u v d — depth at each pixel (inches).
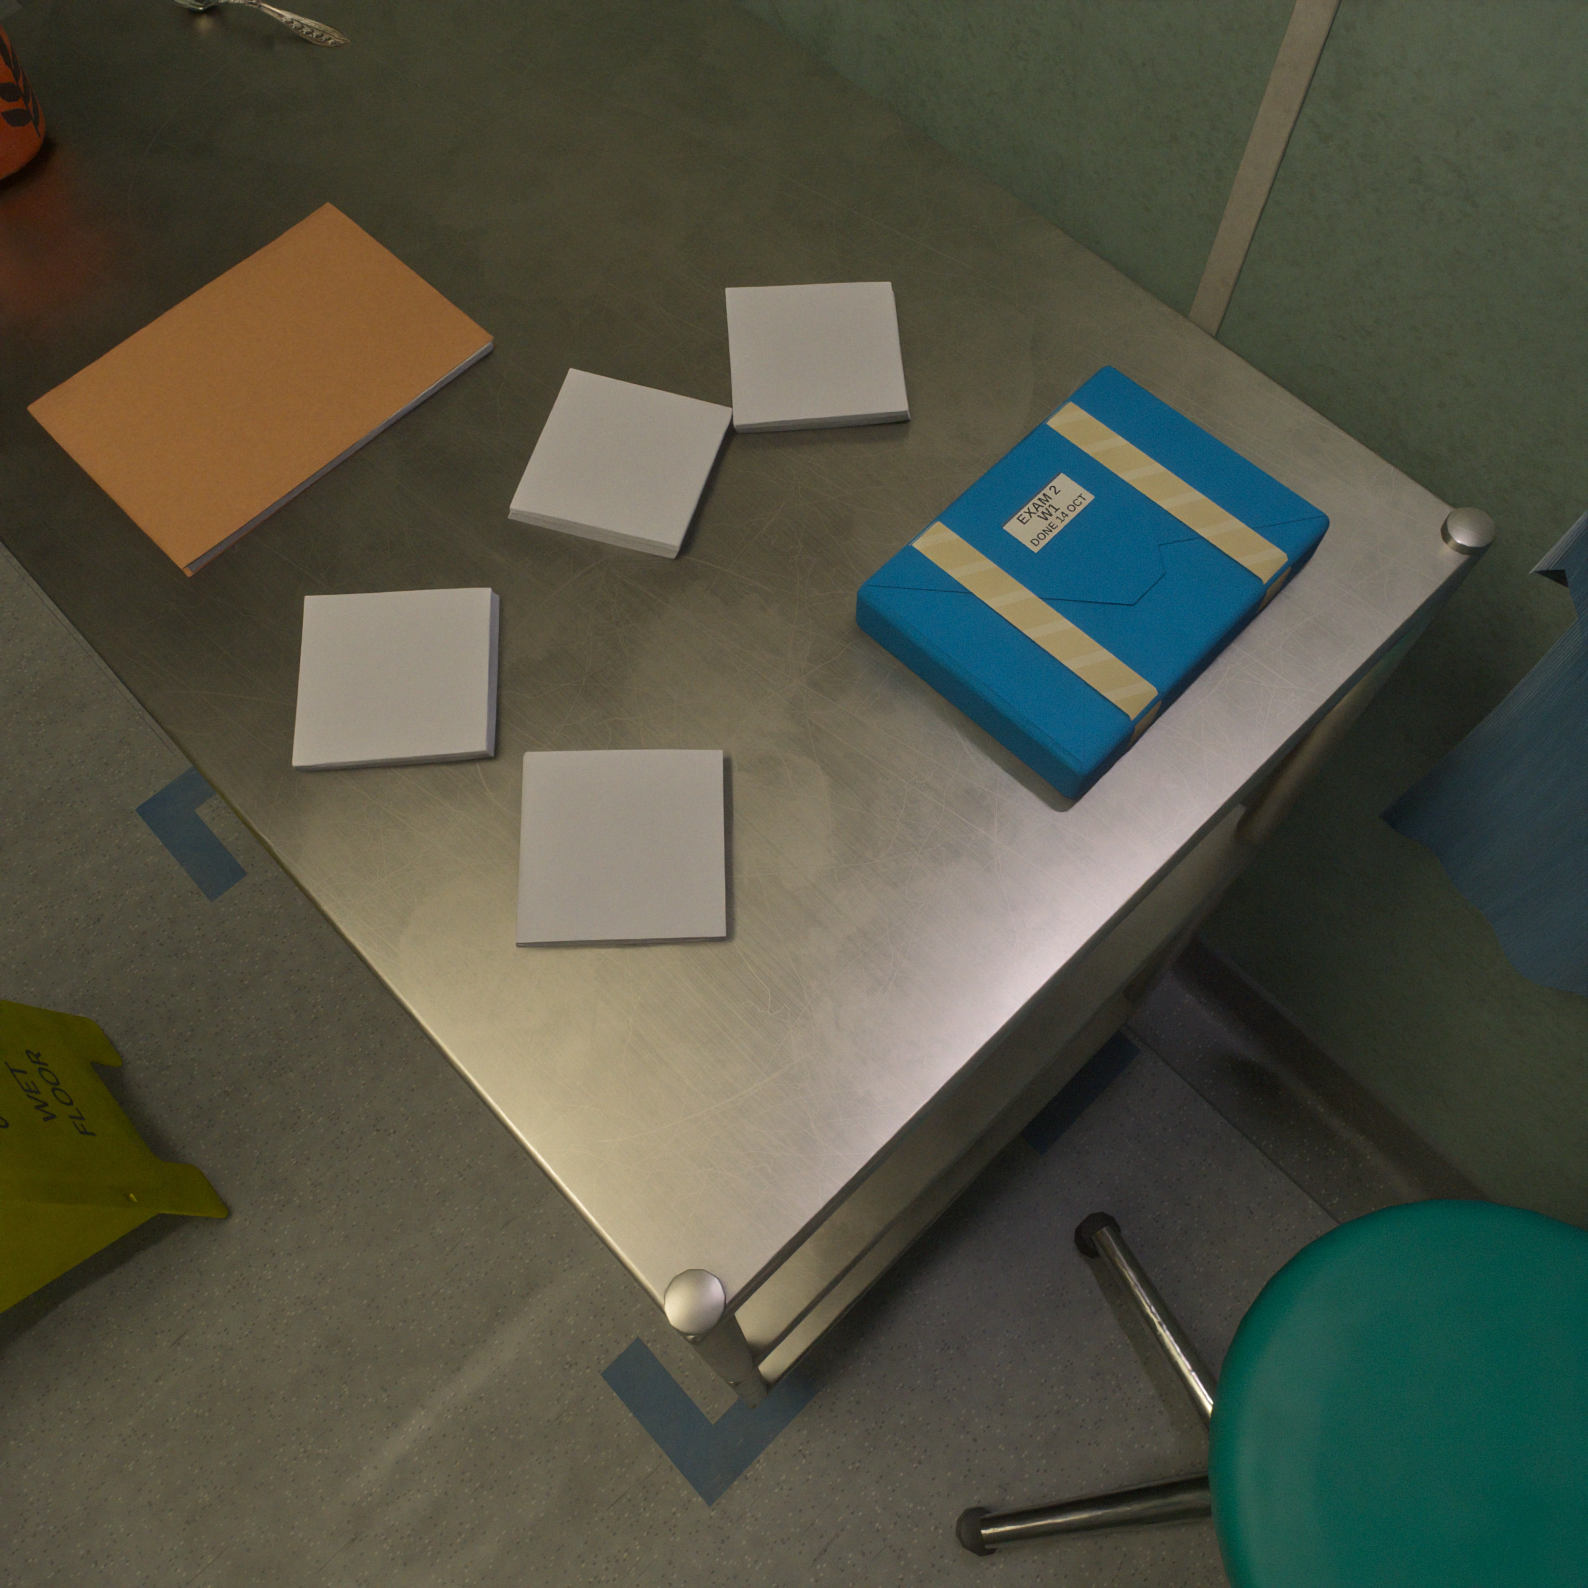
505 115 34.18
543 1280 58.05
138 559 29.00
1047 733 25.44
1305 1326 34.31
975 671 26.00
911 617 26.50
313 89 34.69
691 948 25.29
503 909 25.67
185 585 28.72
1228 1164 59.46
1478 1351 33.83
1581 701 31.38
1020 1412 55.66
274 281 31.79
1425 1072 52.70
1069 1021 39.74
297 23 35.34
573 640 28.00
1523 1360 33.73
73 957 64.26
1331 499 29.07
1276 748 26.73
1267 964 56.55
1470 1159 54.39
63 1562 54.12
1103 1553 53.58
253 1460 55.47
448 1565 53.83
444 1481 55.03
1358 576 28.28
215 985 63.57
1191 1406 52.79
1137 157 34.61
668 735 27.08
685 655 27.81
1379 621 27.84
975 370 30.64
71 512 29.53
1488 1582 31.83
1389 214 30.37
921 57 37.99
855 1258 37.22
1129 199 35.69
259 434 29.99
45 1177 49.09
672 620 28.15
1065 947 25.17
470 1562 53.86
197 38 35.54
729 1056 24.46
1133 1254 55.69
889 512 29.13
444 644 27.51
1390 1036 52.92
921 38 37.53
